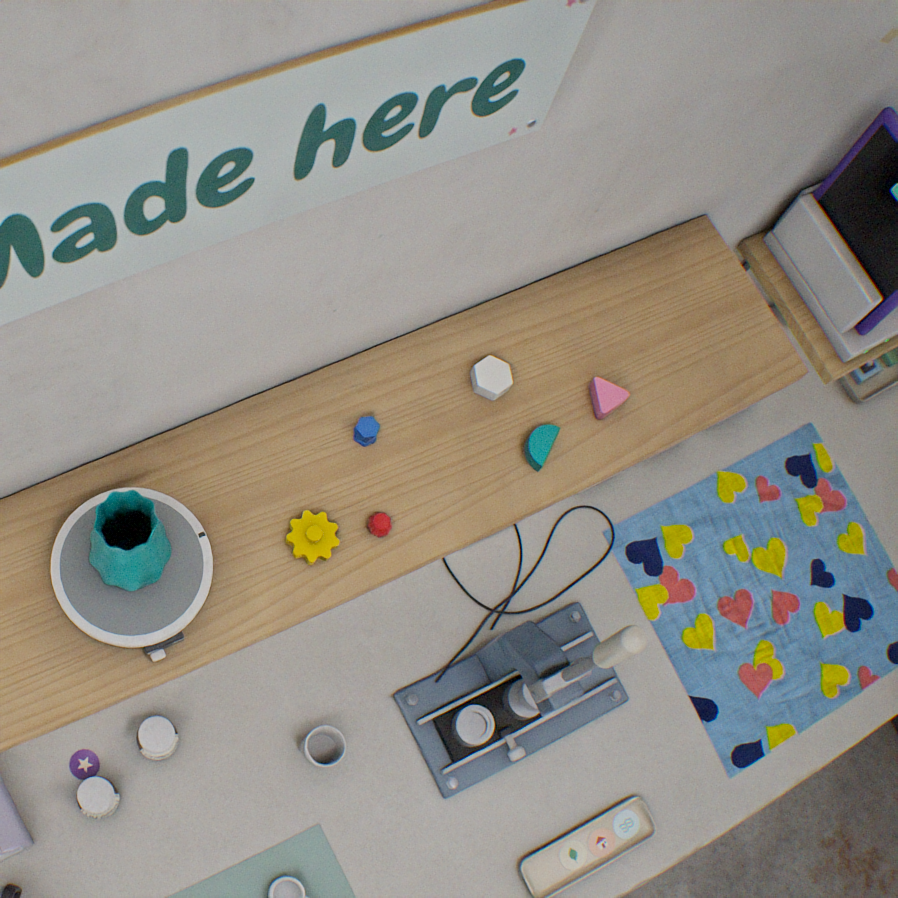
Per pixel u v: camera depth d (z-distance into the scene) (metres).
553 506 1.506
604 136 0.837
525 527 1.494
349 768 1.375
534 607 1.448
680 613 1.445
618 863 1.321
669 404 1.016
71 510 0.977
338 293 0.900
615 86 0.767
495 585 1.464
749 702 1.396
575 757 1.375
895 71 0.965
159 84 0.565
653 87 0.792
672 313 1.054
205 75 0.573
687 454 1.535
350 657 1.429
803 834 2.161
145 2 0.503
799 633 1.430
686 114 0.861
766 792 1.349
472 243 0.922
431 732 1.379
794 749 1.370
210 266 0.768
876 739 2.235
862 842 2.148
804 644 1.424
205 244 0.724
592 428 1.007
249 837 1.343
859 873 2.122
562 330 1.045
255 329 0.895
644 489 1.515
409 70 0.634
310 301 0.891
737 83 0.845
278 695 1.410
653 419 1.010
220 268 0.777
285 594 0.948
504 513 0.975
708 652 1.424
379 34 0.597
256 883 1.320
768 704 1.393
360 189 0.743
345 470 0.991
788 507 1.502
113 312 0.769
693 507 1.503
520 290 1.062
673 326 1.049
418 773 1.371
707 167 0.989
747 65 0.821
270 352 0.950
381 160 0.719
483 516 0.974
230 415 1.011
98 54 0.523
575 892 1.309
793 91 0.907
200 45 0.549
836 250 1.124
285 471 0.990
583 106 0.776
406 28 0.599
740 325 1.050
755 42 0.788
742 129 0.940
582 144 0.834
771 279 1.222
